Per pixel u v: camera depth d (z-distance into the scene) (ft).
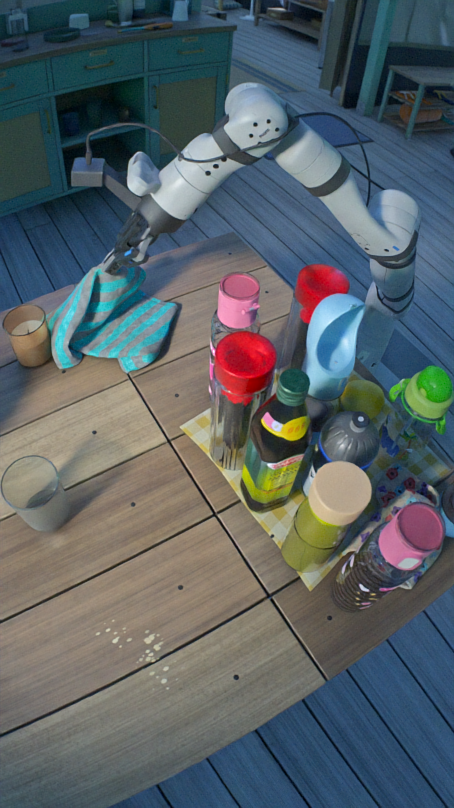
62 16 5.629
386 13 8.408
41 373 2.564
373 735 3.661
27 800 1.433
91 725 1.643
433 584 2.063
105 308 2.588
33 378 2.542
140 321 2.748
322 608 1.984
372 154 9.406
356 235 2.419
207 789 3.346
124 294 2.627
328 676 1.821
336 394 2.116
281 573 2.062
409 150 9.778
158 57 5.818
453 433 5.512
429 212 8.251
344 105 10.782
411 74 9.152
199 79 6.442
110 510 2.166
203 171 1.946
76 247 6.917
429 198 8.563
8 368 2.569
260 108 1.701
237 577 2.040
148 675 1.780
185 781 3.373
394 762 3.518
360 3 8.618
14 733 1.582
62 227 7.194
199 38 5.856
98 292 2.544
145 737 1.639
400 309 3.622
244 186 8.147
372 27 9.230
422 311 6.654
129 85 6.465
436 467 2.408
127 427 2.416
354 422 1.799
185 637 1.880
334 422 1.889
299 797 3.338
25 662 1.752
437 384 1.903
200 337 2.781
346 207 2.210
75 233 7.114
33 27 5.539
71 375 2.570
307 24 15.143
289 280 6.770
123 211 7.498
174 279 3.045
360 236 2.406
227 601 1.978
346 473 1.617
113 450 2.338
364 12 8.759
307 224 7.607
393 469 2.298
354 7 9.079
